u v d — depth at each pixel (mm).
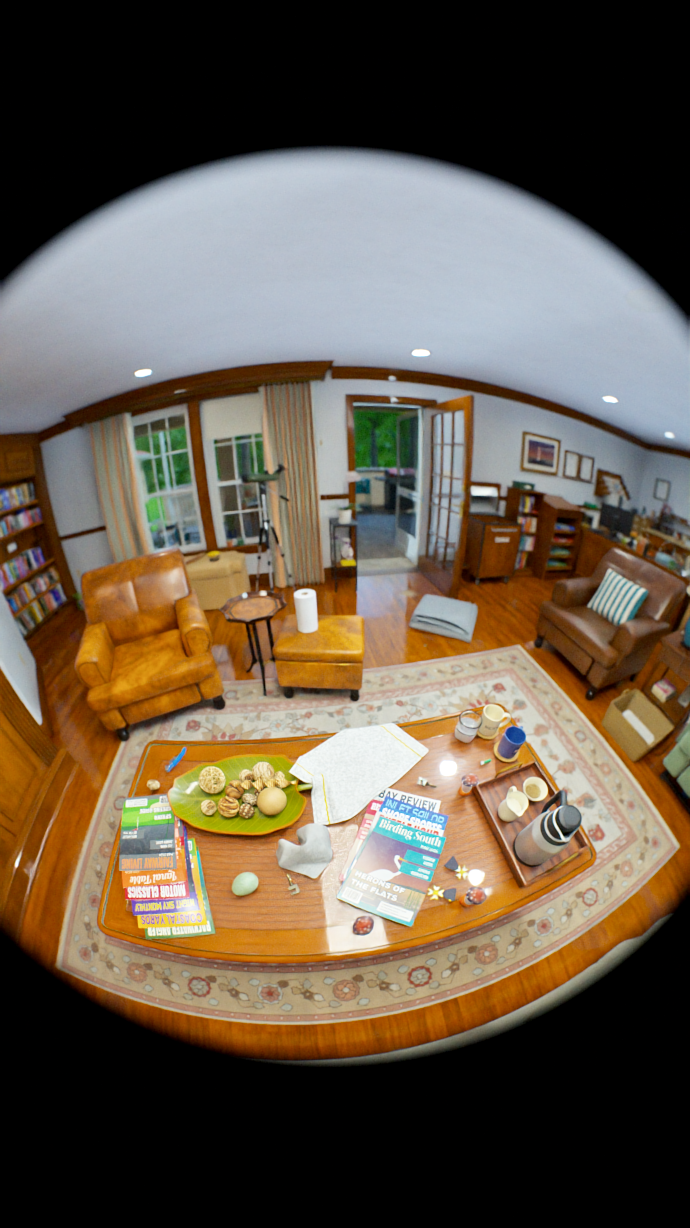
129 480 2673
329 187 302
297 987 489
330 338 1706
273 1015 369
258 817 744
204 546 3322
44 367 960
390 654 2282
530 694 1744
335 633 1773
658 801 786
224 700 1831
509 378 2216
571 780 1124
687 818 591
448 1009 344
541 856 475
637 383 1168
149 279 635
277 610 1729
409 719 1695
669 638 1162
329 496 3146
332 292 1035
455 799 775
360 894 527
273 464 2852
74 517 2807
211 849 654
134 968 426
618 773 1049
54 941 372
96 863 813
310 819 761
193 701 1646
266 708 1828
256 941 423
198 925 434
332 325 1472
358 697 1840
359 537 5226
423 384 2626
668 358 617
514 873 506
